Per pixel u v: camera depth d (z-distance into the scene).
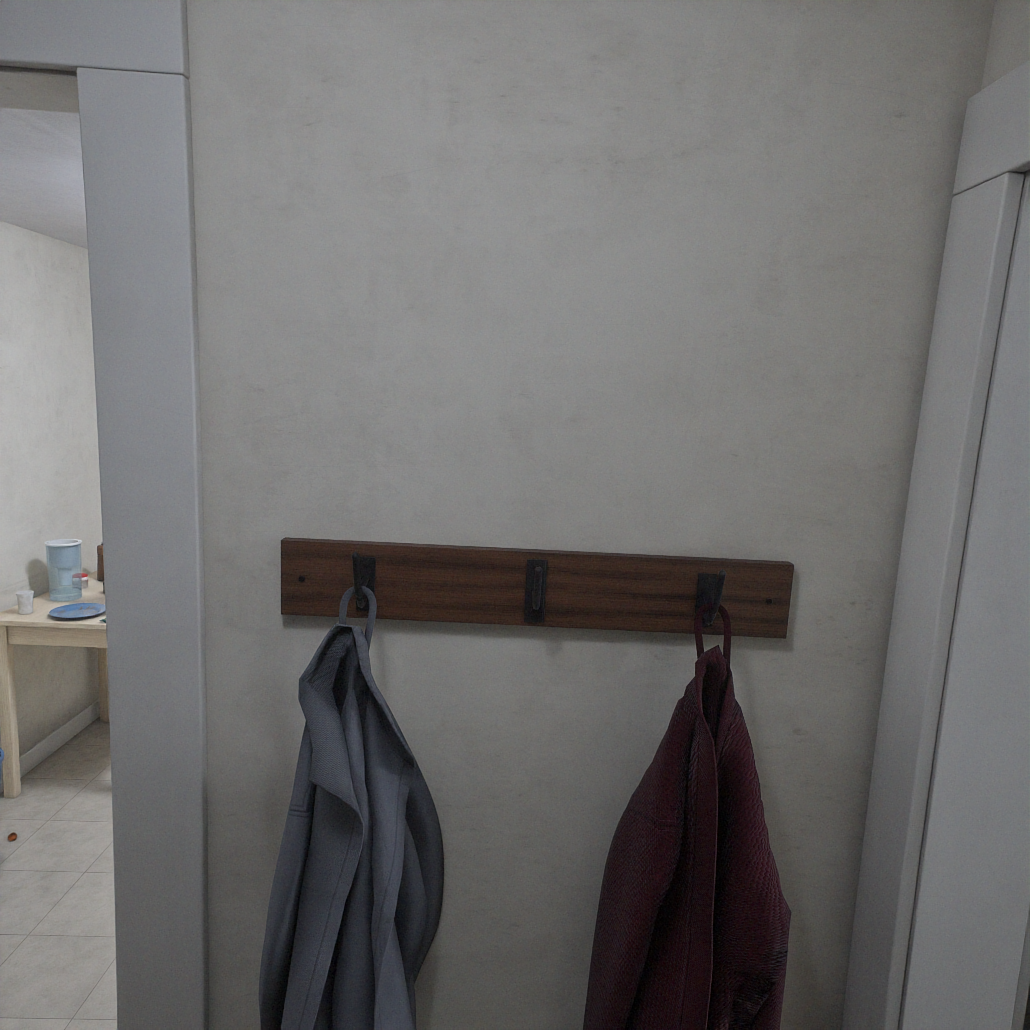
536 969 1.019
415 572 0.910
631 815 0.910
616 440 0.901
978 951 0.887
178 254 0.851
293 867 0.846
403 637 0.943
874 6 0.823
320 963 0.855
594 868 0.994
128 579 0.913
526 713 0.959
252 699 0.957
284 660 0.948
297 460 0.906
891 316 0.876
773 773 0.971
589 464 0.906
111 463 0.890
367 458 0.906
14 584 3.232
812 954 1.013
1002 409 0.785
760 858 0.852
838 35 0.828
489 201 0.857
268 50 0.832
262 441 0.903
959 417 0.805
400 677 0.952
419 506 0.915
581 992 1.024
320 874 0.851
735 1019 0.917
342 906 0.856
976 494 0.800
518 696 0.955
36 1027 2.105
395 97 0.839
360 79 0.837
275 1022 0.927
